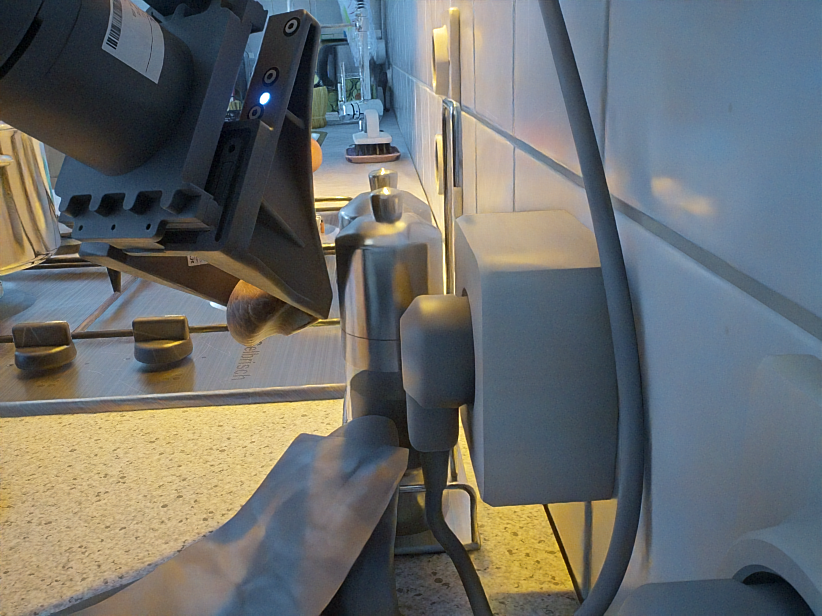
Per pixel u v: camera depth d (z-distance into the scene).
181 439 0.431
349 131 2.077
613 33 0.220
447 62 0.616
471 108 0.549
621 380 0.208
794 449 0.119
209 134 0.270
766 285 0.141
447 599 0.298
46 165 0.648
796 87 0.127
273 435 0.432
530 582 0.306
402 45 1.668
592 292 0.222
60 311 0.652
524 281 0.221
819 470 0.112
